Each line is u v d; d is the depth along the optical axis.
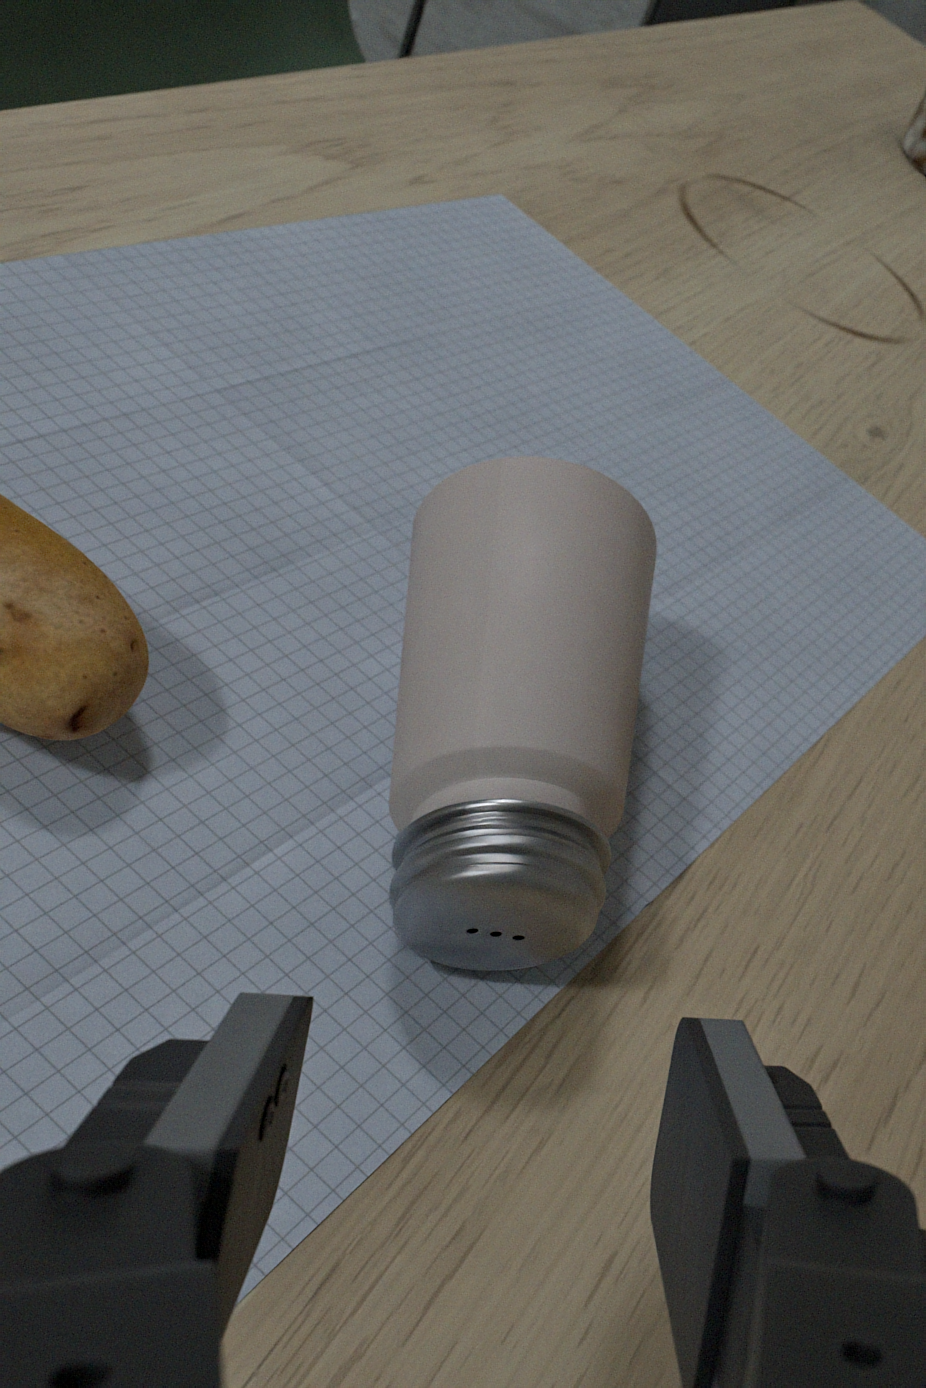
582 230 0.486
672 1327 0.116
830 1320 0.074
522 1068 0.237
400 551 0.316
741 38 0.762
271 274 0.370
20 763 0.231
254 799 0.249
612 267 0.477
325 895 0.242
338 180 0.425
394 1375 0.193
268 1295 0.192
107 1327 0.063
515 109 0.534
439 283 0.411
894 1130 0.268
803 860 0.310
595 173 0.528
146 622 0.265
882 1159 0.261
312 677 0.276
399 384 0.363
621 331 0.446
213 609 0.276
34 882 0.217
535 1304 0.209
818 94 0.759
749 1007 0.272
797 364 0.496
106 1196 0.083
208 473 0.303
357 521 0.316
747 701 0.341
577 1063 0.243
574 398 0.402
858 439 0.477
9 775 0.228
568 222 0.485
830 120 0.734
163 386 0.316
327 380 0.349
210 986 0.219
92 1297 0.065
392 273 0.401
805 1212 0.097
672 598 0.356
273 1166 0.120
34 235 0.333
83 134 0.374
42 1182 0.084
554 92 0.566
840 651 0.377
